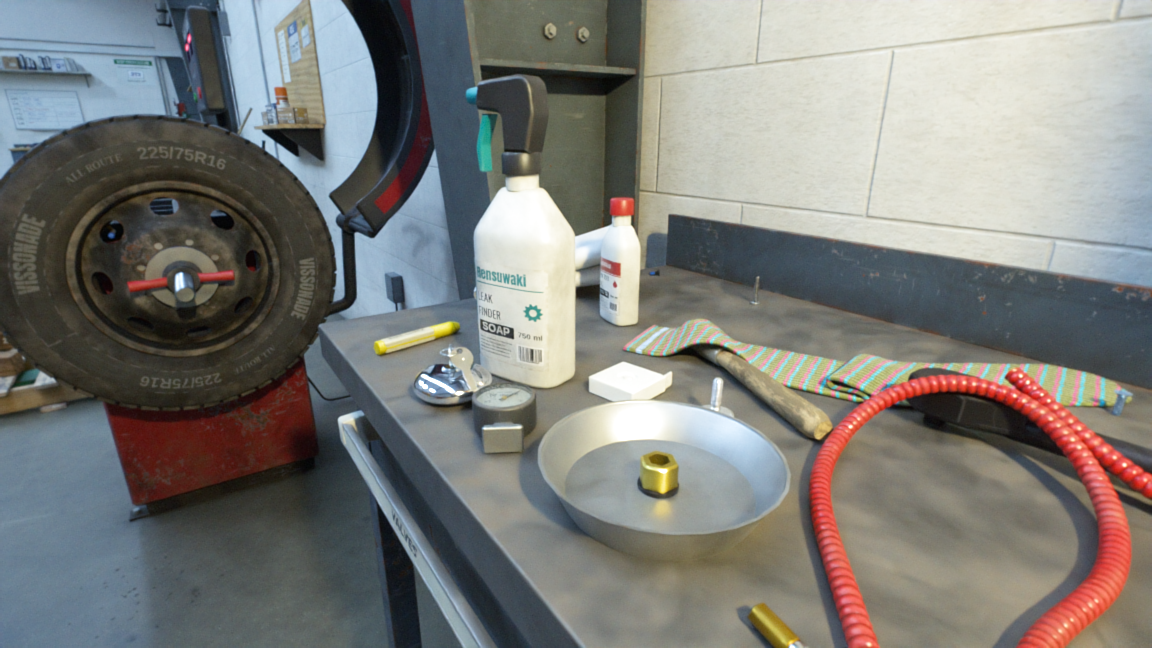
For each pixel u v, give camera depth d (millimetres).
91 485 1935
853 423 421
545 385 521
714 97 924
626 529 300
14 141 10697
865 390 490
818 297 777
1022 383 409
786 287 816
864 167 745
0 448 2168
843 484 381
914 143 690
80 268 1332
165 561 1588
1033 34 579
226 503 1837
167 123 1319
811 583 298
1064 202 583
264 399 1851
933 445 428
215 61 1659
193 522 1747
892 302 695
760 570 307
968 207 655
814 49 772
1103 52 539
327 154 3235
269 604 1440
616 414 429
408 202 2244
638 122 1024
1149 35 513
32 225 1231
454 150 967
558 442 391
